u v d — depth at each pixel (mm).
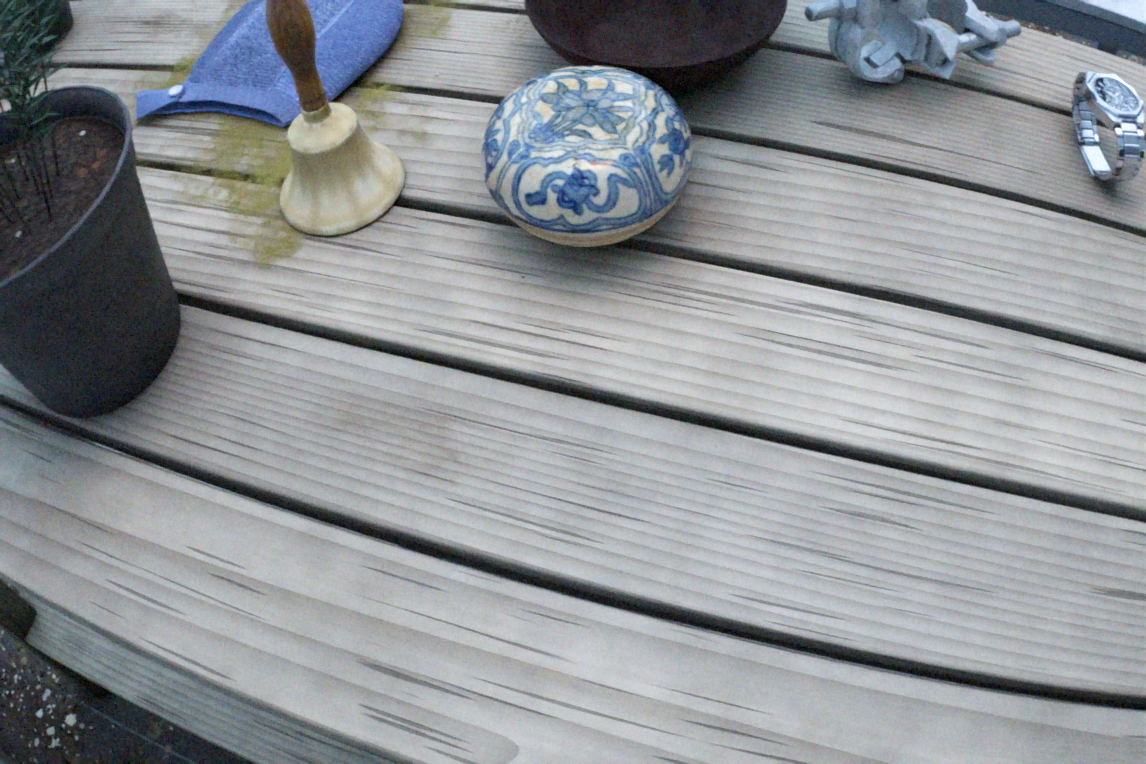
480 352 526
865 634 418
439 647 432
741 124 615
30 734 1168
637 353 517
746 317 526
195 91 669
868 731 392
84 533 476
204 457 500
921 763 380
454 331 535
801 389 497
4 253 435
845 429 481
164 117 677
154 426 514
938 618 418
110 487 492
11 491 495
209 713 974
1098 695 388
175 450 504
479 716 411
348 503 478
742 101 629
